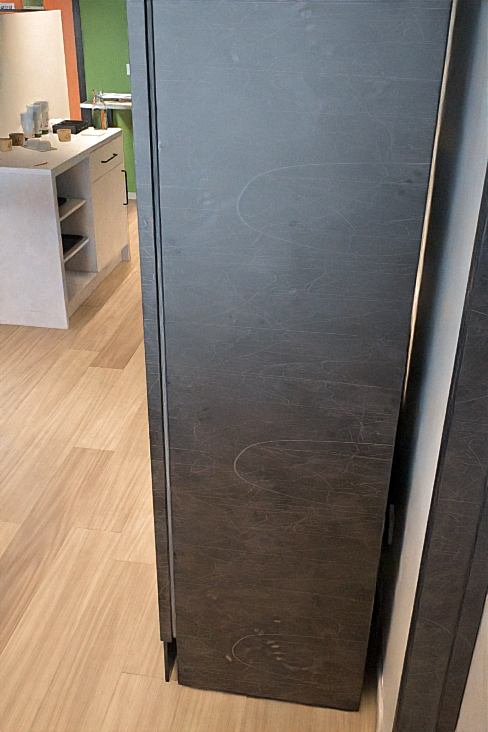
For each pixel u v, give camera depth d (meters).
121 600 2.352
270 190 1.371
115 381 3.630
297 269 1.434
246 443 1.642
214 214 1.410
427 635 1.410
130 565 2.493
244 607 1.875
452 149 1.517
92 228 4.448
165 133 1.354
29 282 4.061
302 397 1.564
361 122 1.290
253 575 1.820
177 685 2.071
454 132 1.508
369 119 1.285
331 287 1.440
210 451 1.667
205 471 1.696
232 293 1.480
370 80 1.256
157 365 1.587
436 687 1.470
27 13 4.503
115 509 2.755
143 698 2.032
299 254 1.419
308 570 1.783
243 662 1.969
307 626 1.870
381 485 1.635
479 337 1.115
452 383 1.205
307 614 1.851
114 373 3.703
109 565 2.491
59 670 2.109
